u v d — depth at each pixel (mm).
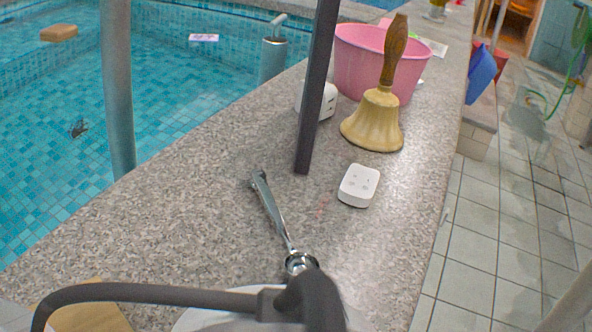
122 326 221
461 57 922
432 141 515
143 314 249
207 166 400
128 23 407
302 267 303
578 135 2390
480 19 3664
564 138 2366
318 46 333
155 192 356
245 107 516
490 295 1153
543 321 355
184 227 326
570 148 2246
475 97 1481
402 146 491
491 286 1186
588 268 301
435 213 388
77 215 313
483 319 1070
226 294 79
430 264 1247
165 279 278
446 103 638
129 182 361
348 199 376
